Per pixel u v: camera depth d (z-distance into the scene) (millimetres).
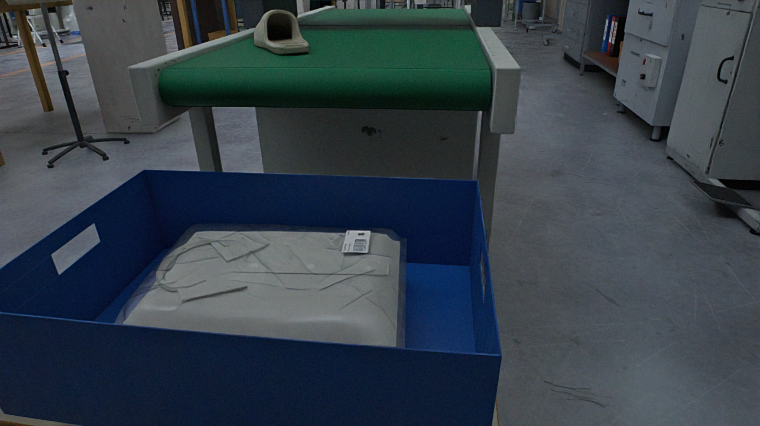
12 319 459
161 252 859
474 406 432
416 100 819
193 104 886
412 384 429
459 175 1386
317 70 837
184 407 485
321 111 1349
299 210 797
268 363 439
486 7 1290
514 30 7613
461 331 661
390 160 1391
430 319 685
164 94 868
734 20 1839
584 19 4339
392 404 444
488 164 1025
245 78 843
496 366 407
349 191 770
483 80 795
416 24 1508
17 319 458
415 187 752
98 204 690
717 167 2008
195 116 1057
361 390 440
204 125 1065
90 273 678
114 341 453
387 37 1216
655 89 2561
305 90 832
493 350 444
